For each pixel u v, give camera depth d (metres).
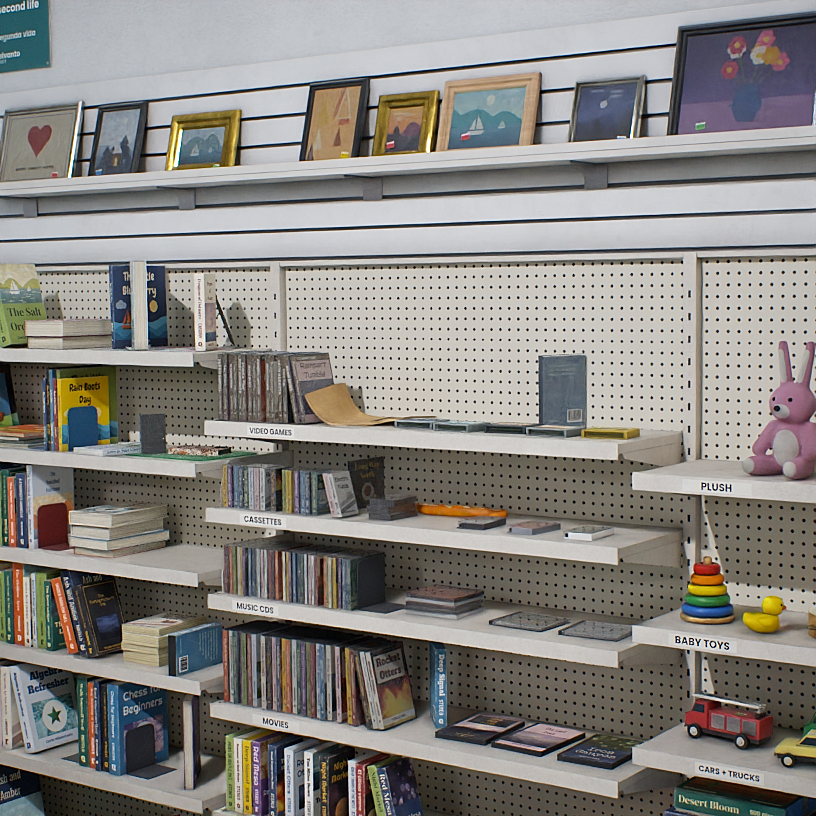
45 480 4.506
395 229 4.090
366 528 3.736
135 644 4.292
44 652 4.444
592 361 3.730
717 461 3.526
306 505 3.882
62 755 4.529
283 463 4.239
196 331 4.114
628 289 3.662
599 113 3.693
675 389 3.610
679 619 3.403
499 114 3.848
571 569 3.802
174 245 4.545
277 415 3.923
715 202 3.571
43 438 4.558
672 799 3.686
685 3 3.601
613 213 3.722
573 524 3.695
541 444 3.442
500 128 3.839
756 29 3.472
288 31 4.274
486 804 3.992
